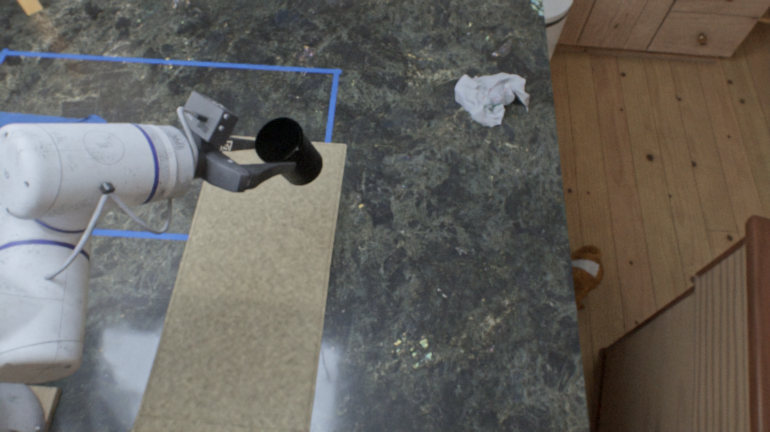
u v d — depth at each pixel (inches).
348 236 44.38
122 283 42.13
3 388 35.31
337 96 51.45
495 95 51.08
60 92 51.15
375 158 48.12
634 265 77.14
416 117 50.39
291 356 39.47
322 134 49.28
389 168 47.63
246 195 45.90
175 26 55.54
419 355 39.82
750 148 87.32
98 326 40.48
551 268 43.31
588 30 89.11
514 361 39.72
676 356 48.42
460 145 48.94
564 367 39.56
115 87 51.55
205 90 51.54
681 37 88.69
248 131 49.32
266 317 40.84
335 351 39.86
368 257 43.51
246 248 43.53
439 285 42.46
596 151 86.56
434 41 55.10
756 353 36.79
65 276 24.32
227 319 40.72
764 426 34.39
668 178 84.31
